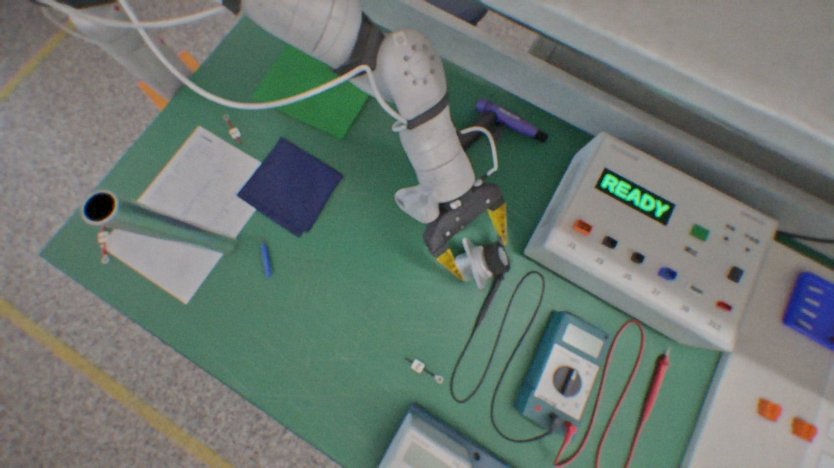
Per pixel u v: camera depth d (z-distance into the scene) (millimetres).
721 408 527
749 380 536
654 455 525
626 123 557
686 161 559
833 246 550
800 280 563
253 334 561
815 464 510
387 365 552
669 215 507
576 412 499
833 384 535
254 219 605
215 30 1636
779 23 203
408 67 311
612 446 527
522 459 523
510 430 532
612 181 519
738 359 543
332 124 643
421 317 569
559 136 645
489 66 612
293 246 595
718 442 516
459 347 559
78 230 599
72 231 598
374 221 606
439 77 338
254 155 633
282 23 273
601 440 527
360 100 655
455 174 405
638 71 210
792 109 190
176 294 575
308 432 529
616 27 201
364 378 547
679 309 477
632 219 506
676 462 523
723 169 534
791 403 529
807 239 514
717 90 195
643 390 546
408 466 453
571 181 544
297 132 644
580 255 493
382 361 553
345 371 549
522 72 582
